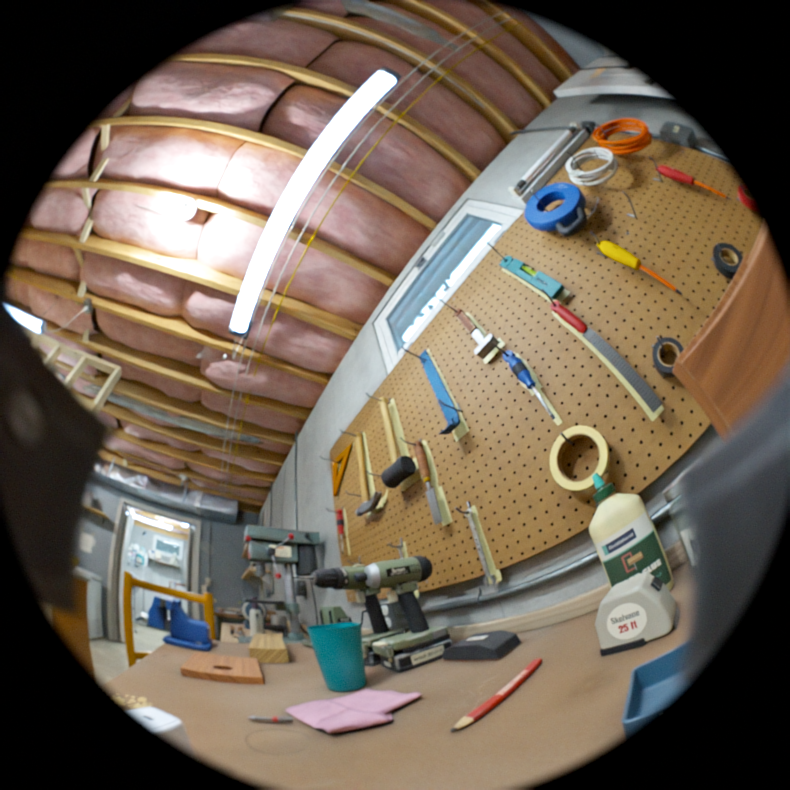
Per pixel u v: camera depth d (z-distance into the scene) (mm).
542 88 418
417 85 509
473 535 450
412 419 758
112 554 1264
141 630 1281
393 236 1188
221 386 1532
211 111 349
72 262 454
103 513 1374
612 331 329
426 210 1094
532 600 323
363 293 1406
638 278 280
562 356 415
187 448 1986
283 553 909
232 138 580
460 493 535
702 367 53
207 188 727
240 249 1001
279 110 510
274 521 2094
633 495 208
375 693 171
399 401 842
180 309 1137
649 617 74
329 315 1493
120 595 1019
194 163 555
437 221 1170
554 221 394
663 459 215
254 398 1718
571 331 405
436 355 746
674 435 207
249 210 913
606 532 212
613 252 288
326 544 1058
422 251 1076
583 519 301
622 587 125
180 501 2200
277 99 507
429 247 1056
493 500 460
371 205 1047
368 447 926
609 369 328
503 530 417
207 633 313
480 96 524
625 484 260
